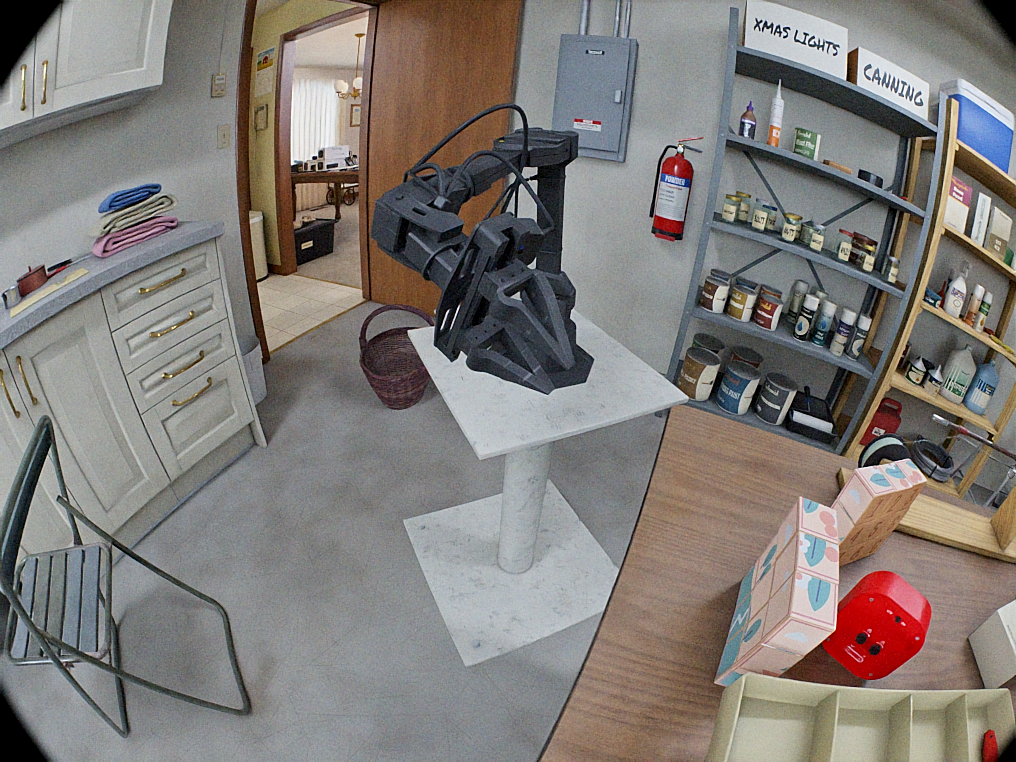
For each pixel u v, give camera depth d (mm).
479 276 320
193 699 543
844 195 1430
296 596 1028
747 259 1812
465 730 786
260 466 1436
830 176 1240
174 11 715
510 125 1955
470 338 368
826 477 550
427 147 2067
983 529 395
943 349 1447
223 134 1309
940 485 1395
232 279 1692
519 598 1125
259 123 2508
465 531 1314
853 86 903
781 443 618
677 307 2088
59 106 419
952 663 235
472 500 1445
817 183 1472
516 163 494
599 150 1774
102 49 445
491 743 763
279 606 986
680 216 1728
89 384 738
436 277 362
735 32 1009
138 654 679
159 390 997
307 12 1907
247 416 1396
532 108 1864
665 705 287
